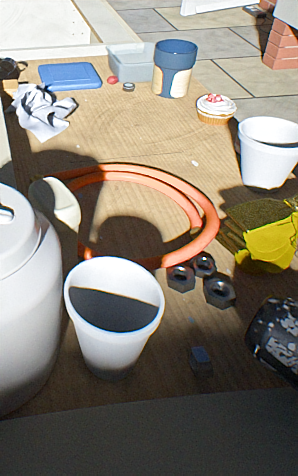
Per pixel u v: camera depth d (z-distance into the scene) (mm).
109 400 527
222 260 680
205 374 534
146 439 482
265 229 665
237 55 2883
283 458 474
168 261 644
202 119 979
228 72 2691
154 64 1056
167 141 924
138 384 540
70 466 465
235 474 463
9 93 1029
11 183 726
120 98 1070
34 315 463
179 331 590
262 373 553
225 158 878
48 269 477
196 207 768
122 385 539
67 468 464
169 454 473
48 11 1770
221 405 507
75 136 941
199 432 488
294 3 2487
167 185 790
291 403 511
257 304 623
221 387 540
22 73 1184
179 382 543
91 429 488
